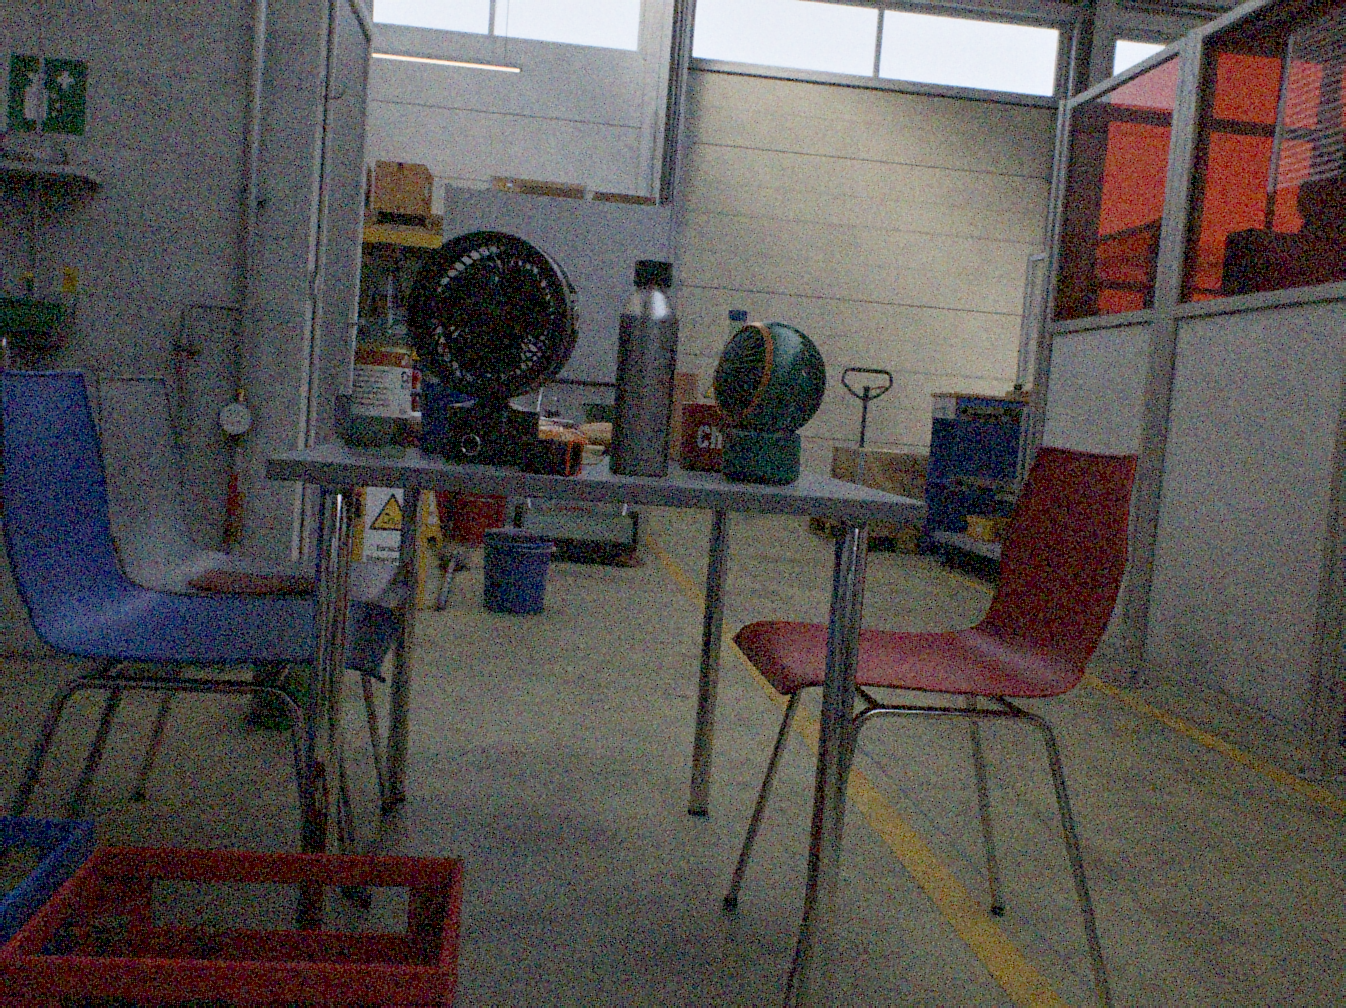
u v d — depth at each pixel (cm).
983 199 1218.1
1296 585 357.7
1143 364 456.1
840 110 1196.4
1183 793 314.6
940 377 1217.0
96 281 357.5
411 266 1170.6
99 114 354.1
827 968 162.3
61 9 350.9
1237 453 391.9
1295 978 208.1
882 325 1211.9
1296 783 332.2
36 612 163.0
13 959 116.5
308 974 119.4
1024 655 204.5
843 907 223.5
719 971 194.1
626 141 1183.0
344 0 391.6
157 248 358.6
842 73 1204.6
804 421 169.9
